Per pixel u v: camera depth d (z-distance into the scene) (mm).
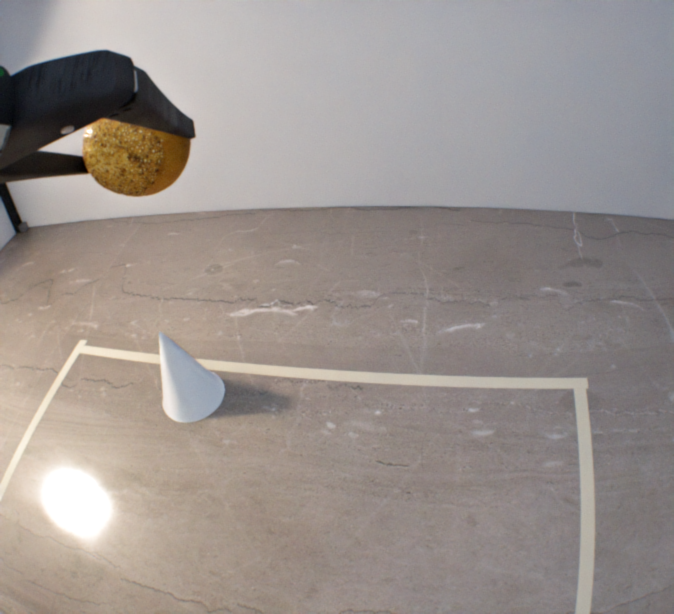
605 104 547
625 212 644
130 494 418
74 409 511
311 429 459
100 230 841
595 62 513
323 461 430
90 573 346
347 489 404
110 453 458
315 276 635
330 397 486
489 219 680
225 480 425
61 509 403
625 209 641
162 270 701
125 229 822
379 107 638
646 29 449
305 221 740
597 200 646
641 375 433
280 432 461
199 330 588
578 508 346
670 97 501
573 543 322
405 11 537
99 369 558
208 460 444
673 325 472
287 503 400
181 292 652
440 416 449
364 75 611
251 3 563
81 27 606
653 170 585
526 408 437
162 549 370
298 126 681
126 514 400
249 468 433
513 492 374
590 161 610
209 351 558
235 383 516
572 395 436
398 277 610
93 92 145
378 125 656
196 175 770
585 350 475
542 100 573
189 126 271
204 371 492
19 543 364
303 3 554
